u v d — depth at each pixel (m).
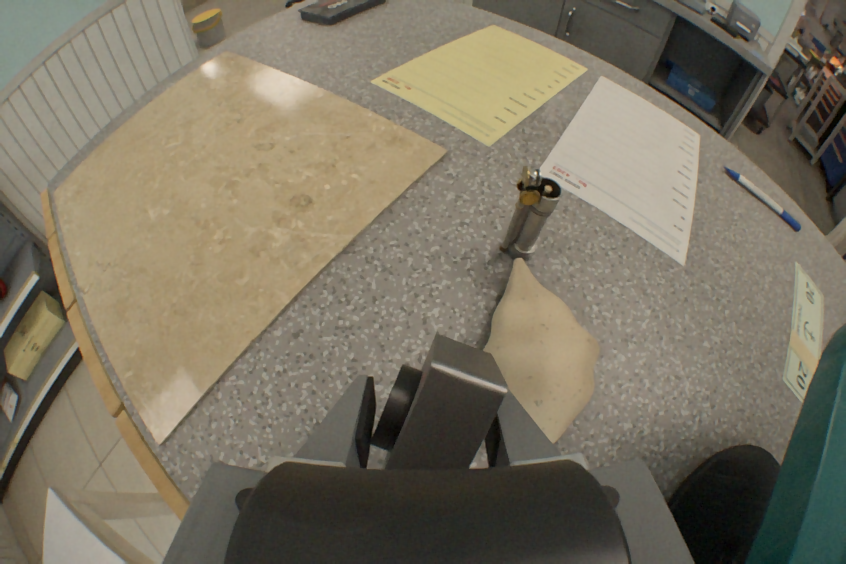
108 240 0.231
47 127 0.755
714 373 0.191
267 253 0.228
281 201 0.249
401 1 0.446
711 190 0.277
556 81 0.341
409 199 0.254
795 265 0.237
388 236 0.239
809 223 0.271
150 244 0.230
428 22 0.404
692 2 0.789
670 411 0.181
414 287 0.222
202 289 0.213
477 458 0.173
